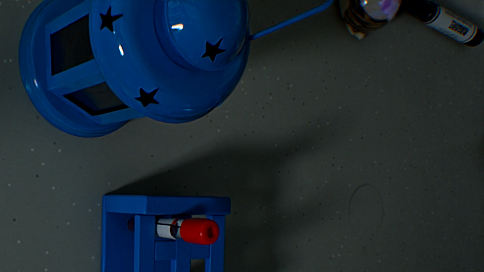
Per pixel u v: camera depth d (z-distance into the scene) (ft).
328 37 1.725
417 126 1.951
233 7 0.921
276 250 1.645
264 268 1.624
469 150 2.108
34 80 1.233
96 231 1.356
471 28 1.976
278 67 1.628
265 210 1.619
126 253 1.379
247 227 1.588
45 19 1.237
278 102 1.632
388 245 1.893
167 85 0.971
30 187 1.272
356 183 1.806
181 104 0.995
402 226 1.927
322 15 1.710
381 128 1.859
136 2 0.936
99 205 1.358
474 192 2.132
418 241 1.972
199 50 0.926
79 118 1.283
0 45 1.229
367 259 1.843
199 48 0.923
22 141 1.260
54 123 1.290
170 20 0.915
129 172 1.396
